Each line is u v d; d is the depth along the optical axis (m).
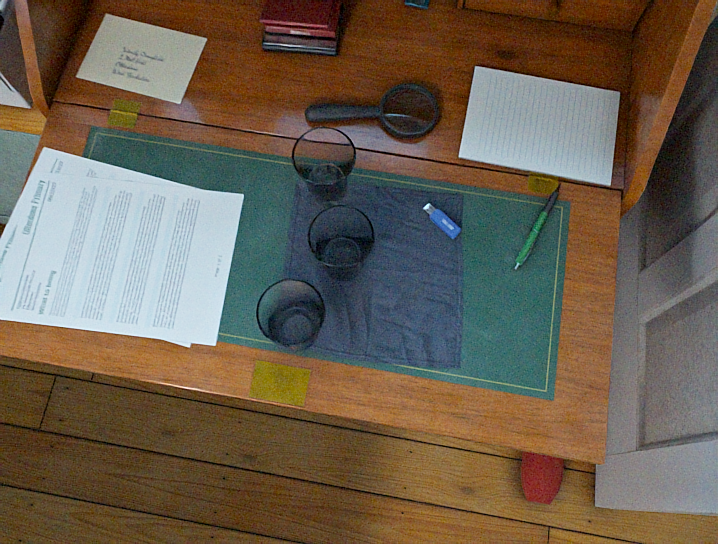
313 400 0.841
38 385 1.587
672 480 1.130
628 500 1.305
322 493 1.509
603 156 0.937
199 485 1.516
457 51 0.998
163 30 1.011
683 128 1.298
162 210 0.920
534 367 0.852
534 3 0.982
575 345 0.860
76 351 0.862
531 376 0.848
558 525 1.485
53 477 1.523
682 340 1.171
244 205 0.923
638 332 1.371
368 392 0.844
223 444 1.543
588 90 0.970
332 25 0.978
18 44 1.042
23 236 0.910
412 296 0.880
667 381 1.209
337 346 0.861
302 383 0.847
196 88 0.981
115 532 1.486
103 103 0.974
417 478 1.517
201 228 0.912
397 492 1.508
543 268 0.892
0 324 0.874
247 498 1.507
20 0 0.881
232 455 1.535
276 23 0.918
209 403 1.573
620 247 1.543
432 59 0.994
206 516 1.495
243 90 0.979
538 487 1.446
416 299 0.879
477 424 0.831
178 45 1.003
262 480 1.518
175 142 0.953
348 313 0.873
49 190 0.931
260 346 0.862
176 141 0.954
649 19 0.937
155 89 0.979
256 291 0.885
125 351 0.862
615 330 1.504
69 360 0.859
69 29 0.993
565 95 0.968
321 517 1.493
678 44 0.809
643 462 1.258
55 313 0.877
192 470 1.526
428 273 0.890
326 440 1.544
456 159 0.943
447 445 1.540
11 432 1.554
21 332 0.870
